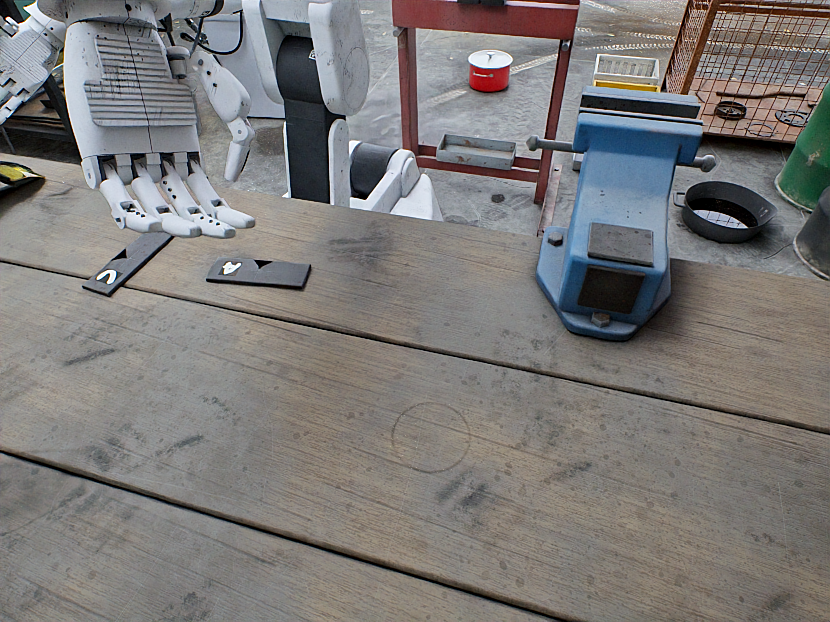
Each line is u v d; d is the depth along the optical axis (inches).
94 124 13.23
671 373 21.13
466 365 21.67
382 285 24.98
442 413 20.15
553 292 23.61
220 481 18.51
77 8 12.94
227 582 16.27
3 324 23.90
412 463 18.79
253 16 41.85
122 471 18.87
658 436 19.26
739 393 20.42
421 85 116.08
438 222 28.14
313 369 21.73
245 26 94.58
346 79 44.42
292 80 44.89
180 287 25.25
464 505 17.71
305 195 51.22
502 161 80.96
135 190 14.17
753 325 22.72
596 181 22.63
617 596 15.72
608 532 16.99
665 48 126.24
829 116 75.05
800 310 23.24
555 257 25.19
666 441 19.11
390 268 25.78
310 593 16.00
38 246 27.63
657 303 22.99
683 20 102.53
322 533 17.20
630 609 15.48
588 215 21.91
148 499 18.15
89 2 12.89
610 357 21.75
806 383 20.65
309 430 19.80
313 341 22.75
